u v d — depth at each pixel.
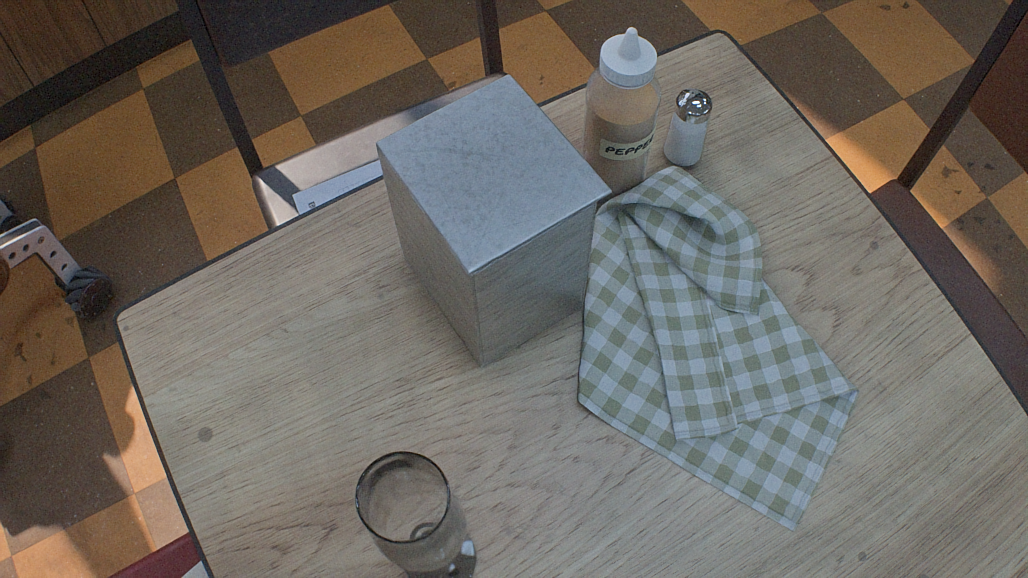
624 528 0.651
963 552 0.626
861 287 0.740
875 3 1.928
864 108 1.772
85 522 1.390
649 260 0.747
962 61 1.846
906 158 1.711
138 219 1.676
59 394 1.502
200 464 0.678
